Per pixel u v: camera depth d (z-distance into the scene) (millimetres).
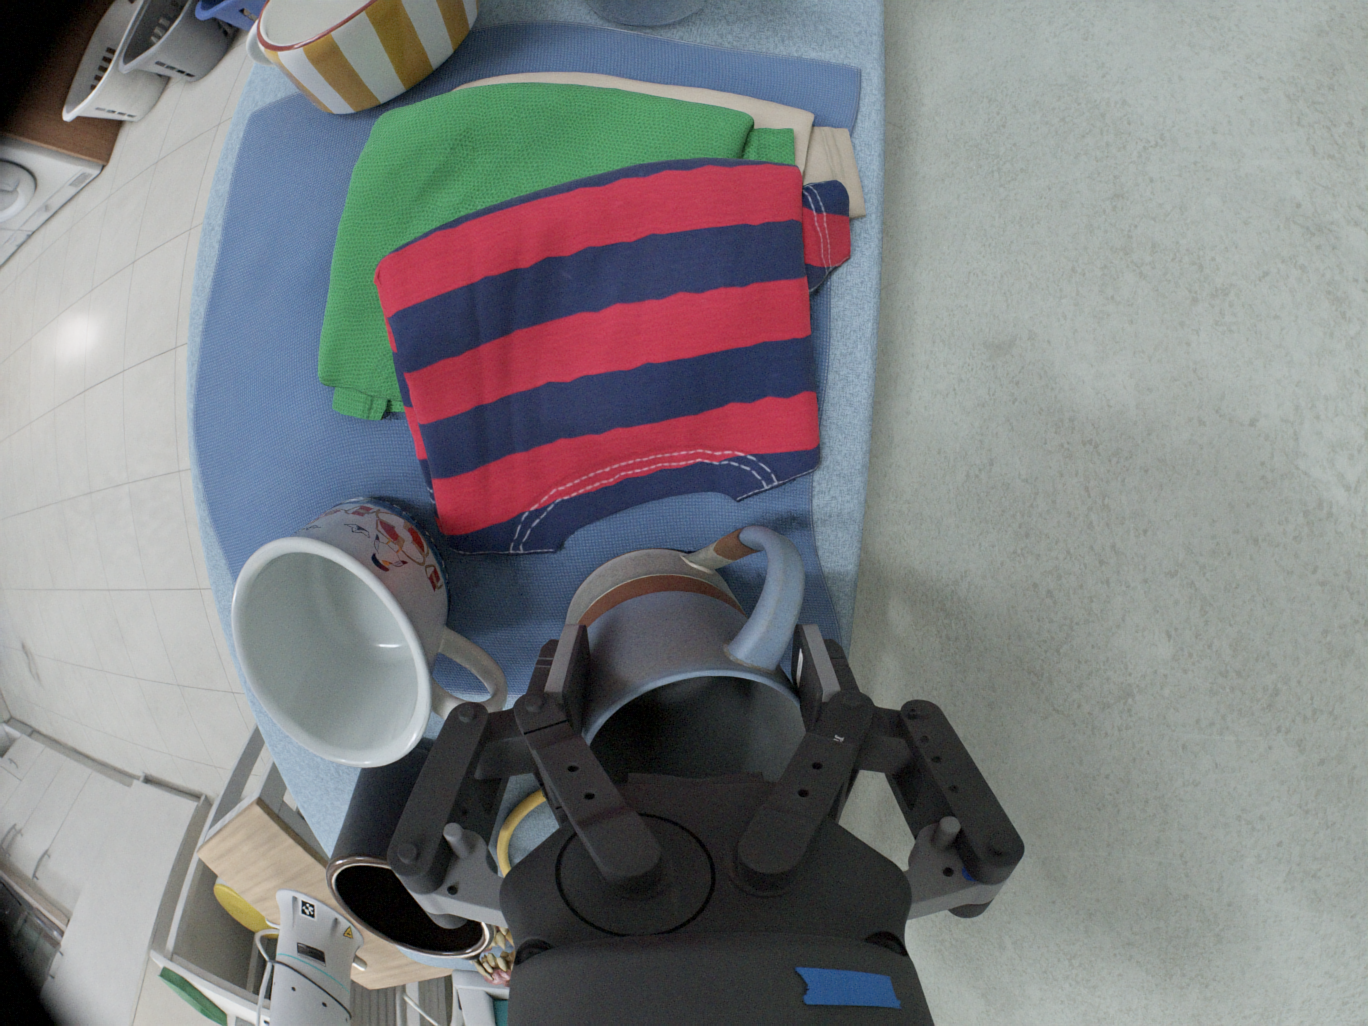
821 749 122
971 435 263
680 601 200
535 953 71
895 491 334
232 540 165
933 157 256
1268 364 112
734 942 59
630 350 200
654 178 169
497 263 160
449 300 156
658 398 212
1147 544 169
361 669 192
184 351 593
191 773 778
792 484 262
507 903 79
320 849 419
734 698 246
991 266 232
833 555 282
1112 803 176
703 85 189
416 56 115
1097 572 193
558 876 87
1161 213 137
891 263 313
